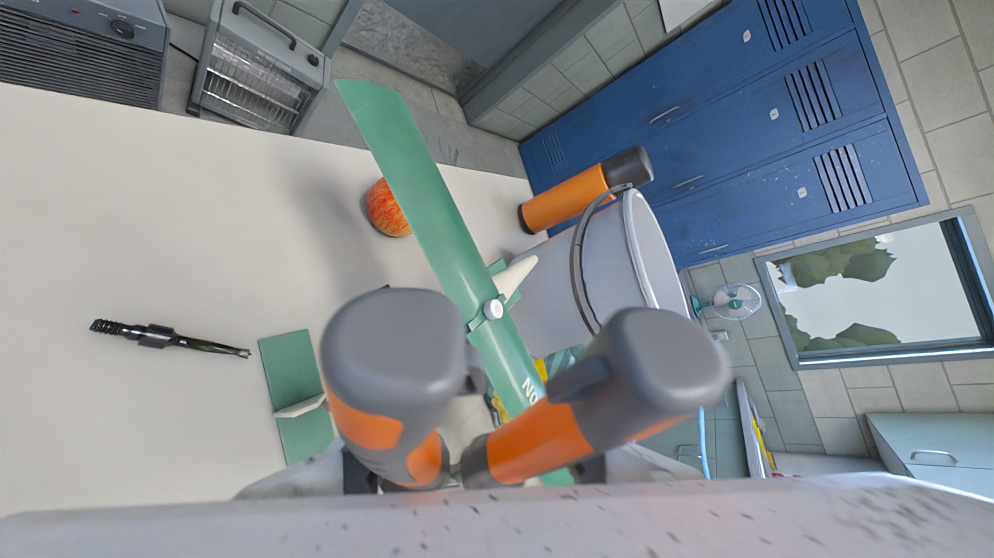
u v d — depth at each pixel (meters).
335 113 1.265
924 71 1.609
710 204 1.866
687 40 1.785
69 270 0.198
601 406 0.054
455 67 1.735
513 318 0.523
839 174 1.542
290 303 0.288
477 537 0.051
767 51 1.608
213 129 0.279
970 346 1.728
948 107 1.588
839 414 2.044
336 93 1.296
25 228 0.189
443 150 1.757
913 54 1.619
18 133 0.197
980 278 1.638
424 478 0.093
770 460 2.055
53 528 0.054
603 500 0.058
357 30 1.334
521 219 0.663
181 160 0.256
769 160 1.680
